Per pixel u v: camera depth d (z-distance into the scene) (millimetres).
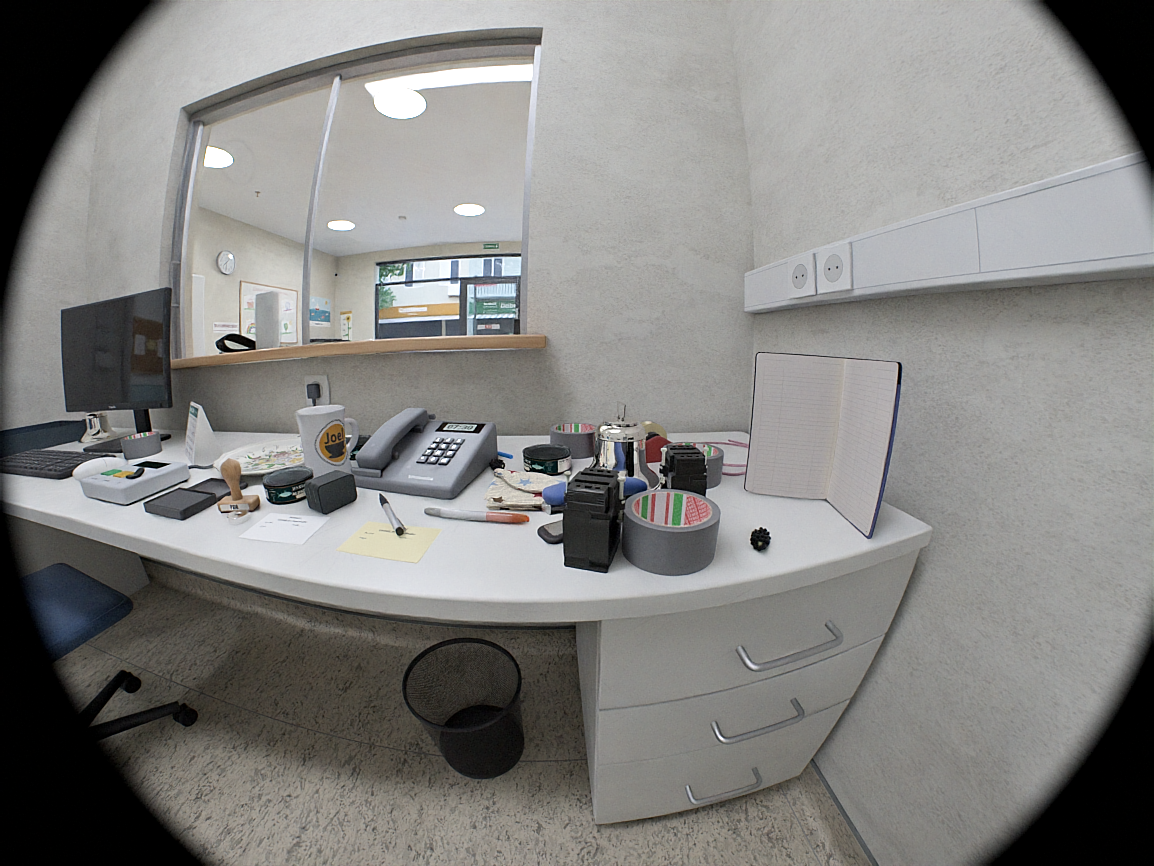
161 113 512
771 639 328
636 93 747
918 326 390
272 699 567
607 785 363
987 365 281
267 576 243
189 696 455
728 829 402
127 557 682
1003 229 210
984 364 285
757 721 365
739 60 721
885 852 228
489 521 410
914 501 397
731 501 470
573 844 394
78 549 498
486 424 626
